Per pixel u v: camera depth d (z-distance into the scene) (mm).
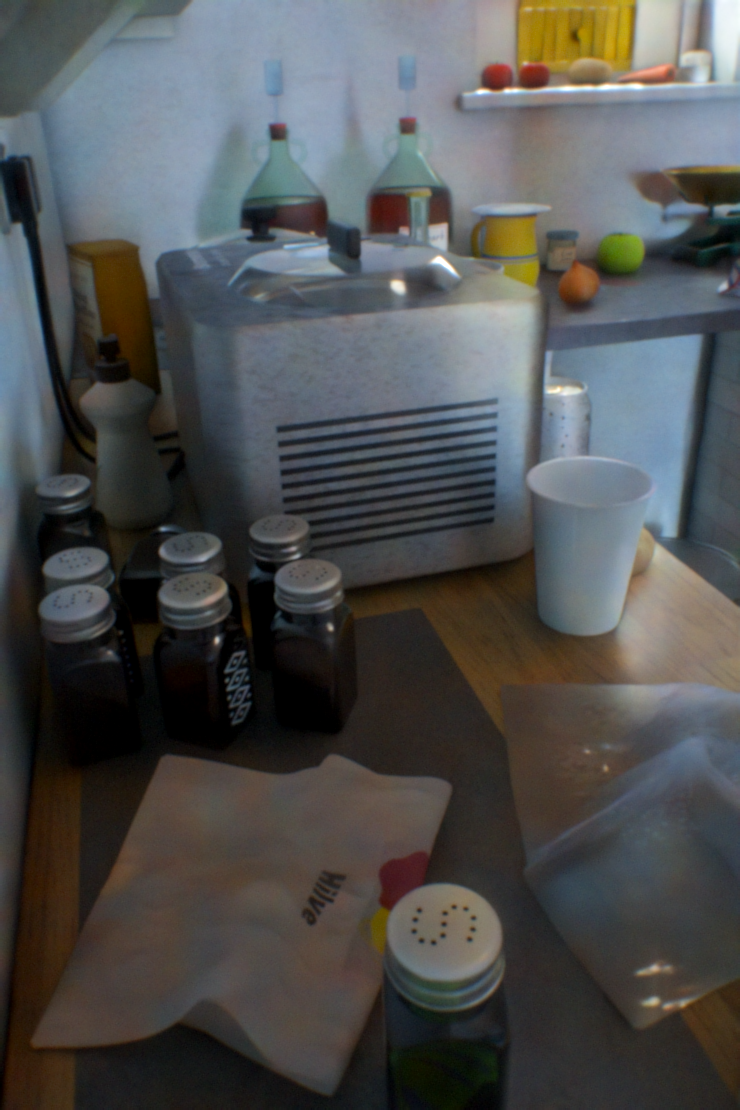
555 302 1649
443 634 664
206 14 1628
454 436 672
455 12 1736
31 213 831
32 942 433
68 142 1658
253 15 1648
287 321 607
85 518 680
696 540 2415
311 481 655
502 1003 312
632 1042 377
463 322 635
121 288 1139
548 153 1904
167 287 769
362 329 616
